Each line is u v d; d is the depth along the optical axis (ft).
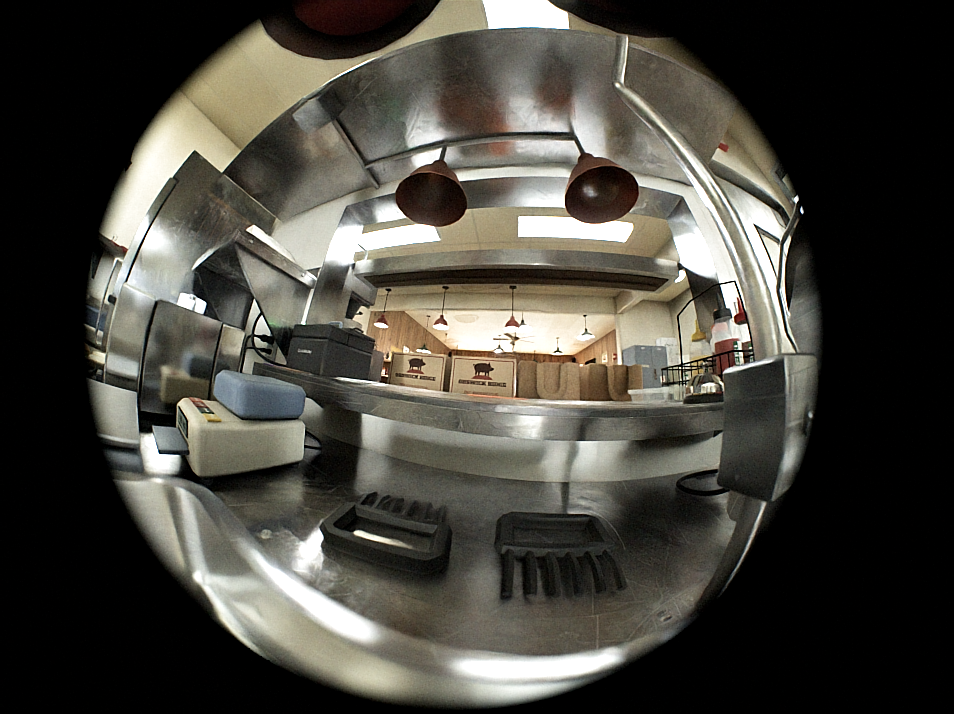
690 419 0.615
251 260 1.307
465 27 1.905
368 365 1.958
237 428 0.543
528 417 0.825
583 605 0.218
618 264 1.879
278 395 0.748
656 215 1.658
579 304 10.717
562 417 0.790
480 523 0.639
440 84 1.085
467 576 0.370
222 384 0.631
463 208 1.524
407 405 0.959
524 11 1.277
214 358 0.877
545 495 0.863
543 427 0.799
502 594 0.294
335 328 1.525
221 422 0.492
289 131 1.319
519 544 0.455
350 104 1.199
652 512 0.522
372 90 1.100
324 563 0.300
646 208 1.632
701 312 1.288
